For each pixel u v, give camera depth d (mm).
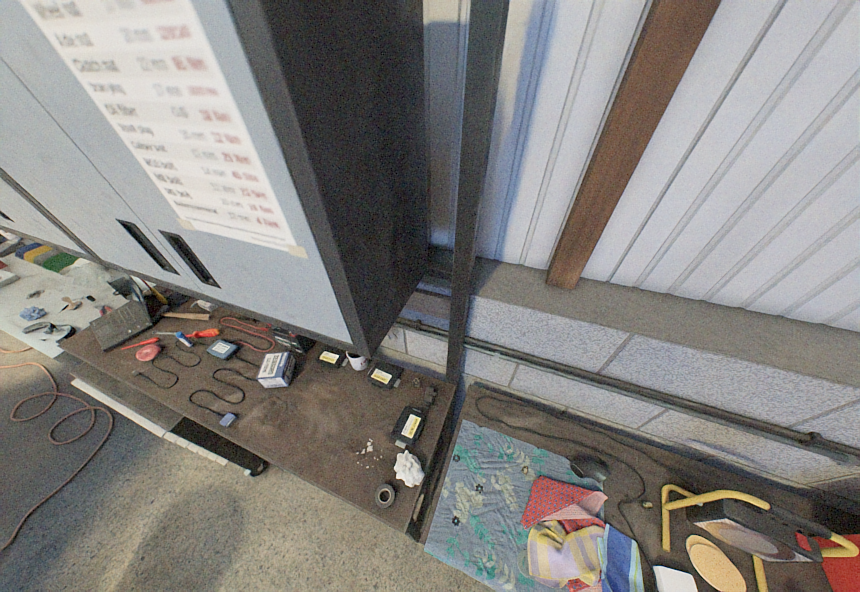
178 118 282
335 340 511
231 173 308
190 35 217
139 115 300
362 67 289
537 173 688
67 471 1741
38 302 1610
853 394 577
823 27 411
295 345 1163
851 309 637
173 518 1549
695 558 689
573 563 681
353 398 1053
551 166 670
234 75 226
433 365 1179
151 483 1677
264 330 1308
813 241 578
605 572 676
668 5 405
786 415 675
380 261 442
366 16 276
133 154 354
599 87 541
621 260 762
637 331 683
